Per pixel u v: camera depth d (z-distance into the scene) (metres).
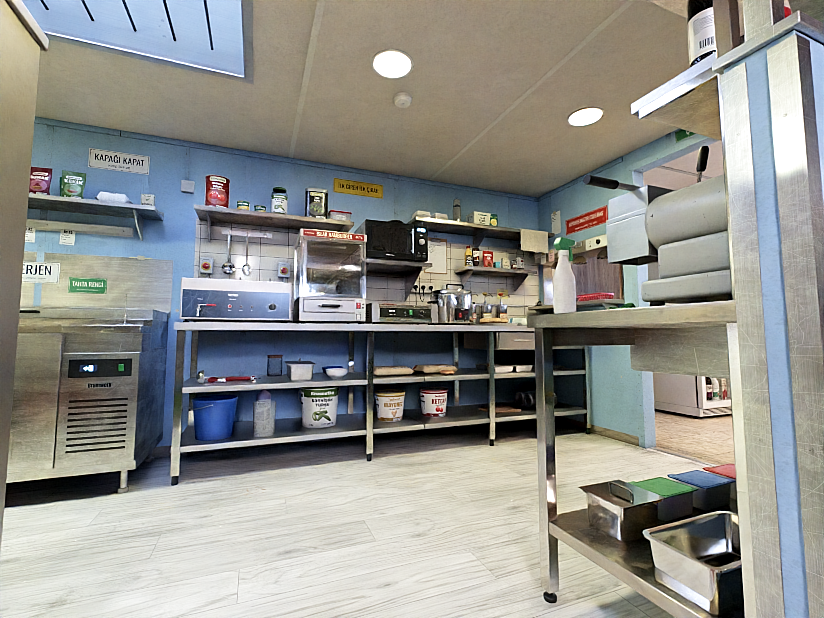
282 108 2.405
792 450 0.597
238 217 2.730
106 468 1.971
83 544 1.513
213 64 2.068
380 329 2.574
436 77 2.118
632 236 1.094
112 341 2.018
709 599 0.792
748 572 0.708
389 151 2.966
